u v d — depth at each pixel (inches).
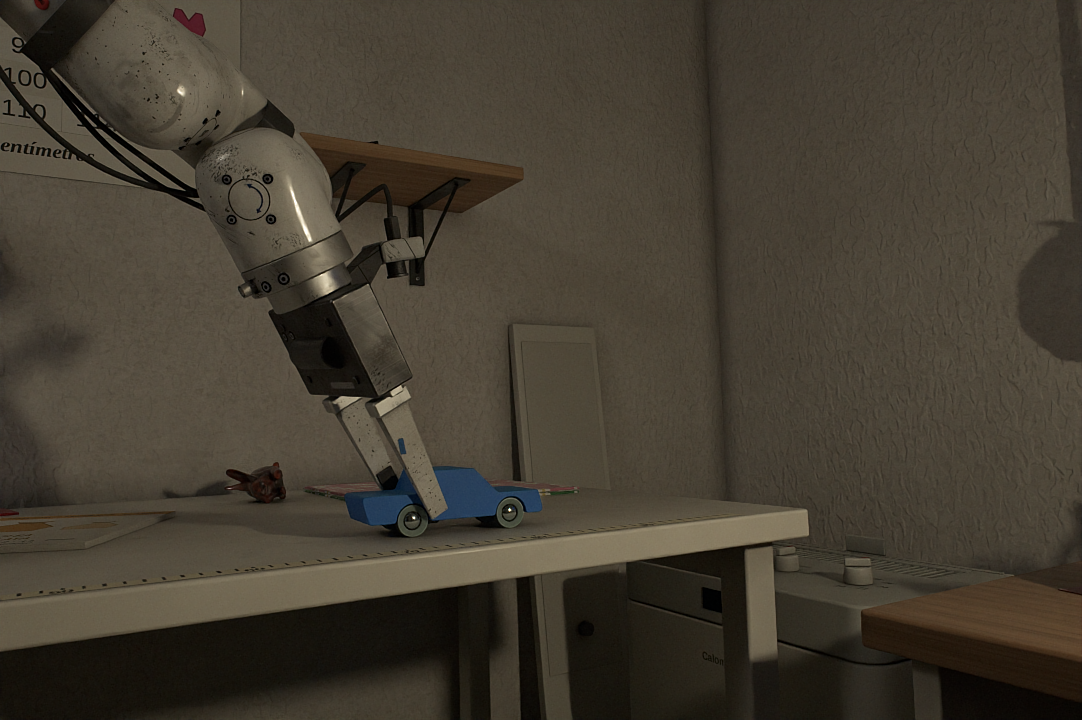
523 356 51.28
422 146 49.83
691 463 59.20
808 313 54.35
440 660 47.93
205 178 20.79
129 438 40.27
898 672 30.15
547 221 54.22
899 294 48.52
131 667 39.57
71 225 39.65
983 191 44.21
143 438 40.59
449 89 51.10
